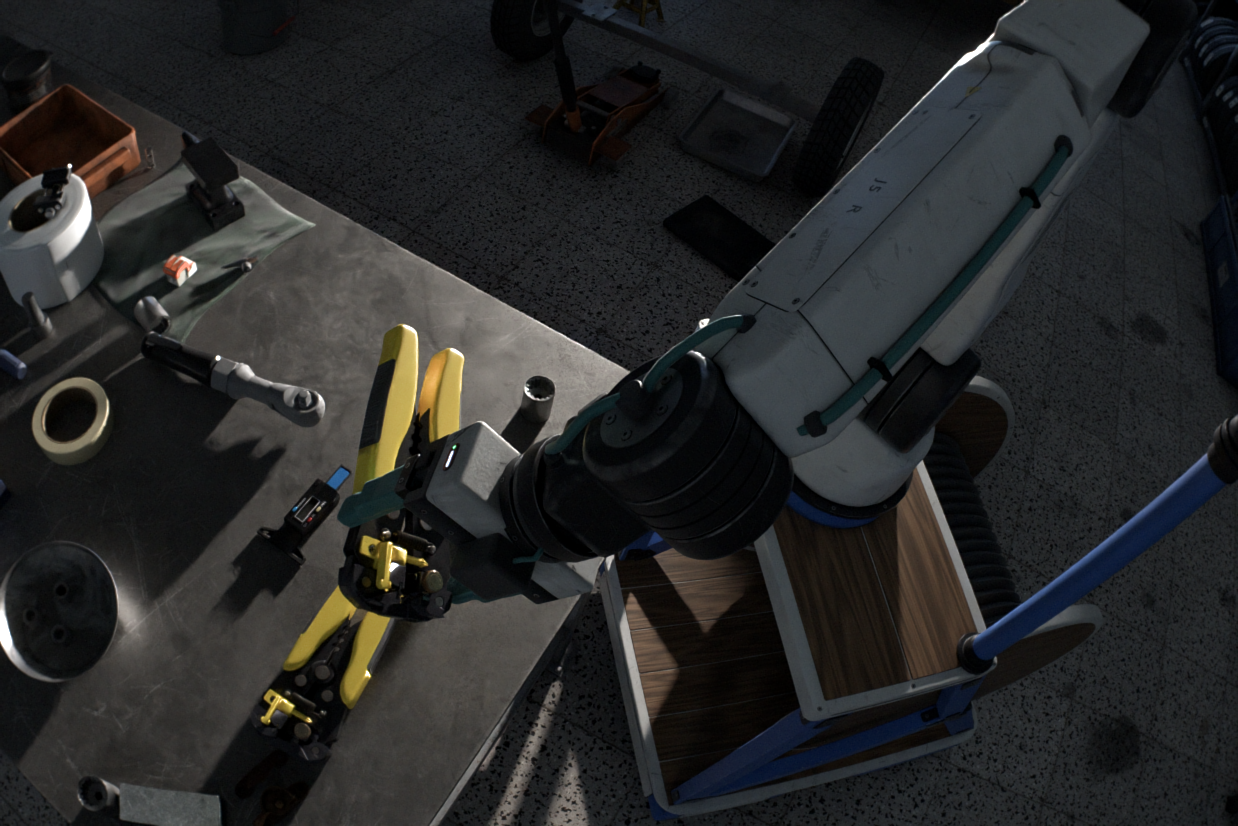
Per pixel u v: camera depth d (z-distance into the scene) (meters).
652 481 0.366
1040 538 2.018
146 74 2.447
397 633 0.740
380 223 2.206
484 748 1.261
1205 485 0.537
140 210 0.979
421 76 2.663
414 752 0.675
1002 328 2.488
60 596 0.637
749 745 1.000
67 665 0.616
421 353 0.938
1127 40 0.399
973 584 1.136
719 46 3.173
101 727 0.602
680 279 2.300
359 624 0.717
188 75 2.475
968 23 4.068
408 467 0.465
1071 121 0.391
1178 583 2.020
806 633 0.834
